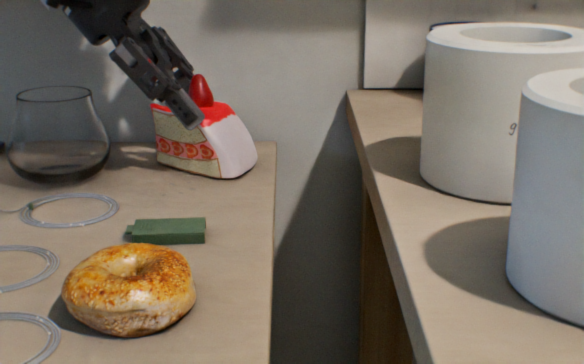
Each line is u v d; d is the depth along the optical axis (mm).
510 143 571
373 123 806
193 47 941
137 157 904
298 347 1063
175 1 924
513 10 920
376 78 942
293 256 1023
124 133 971
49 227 709
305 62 948
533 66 553
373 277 950
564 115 399
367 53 933
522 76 556
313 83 955
